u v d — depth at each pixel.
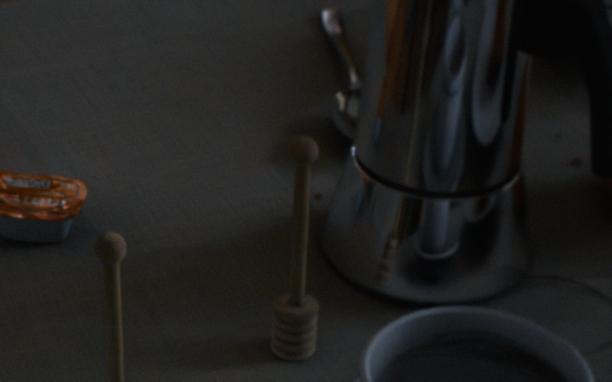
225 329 0.713
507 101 0.680
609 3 0.846
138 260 0.760
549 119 0.868
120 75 0.918
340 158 0.836
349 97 0.866
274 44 0.948
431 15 0.655
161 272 0.751
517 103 0.686
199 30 0.965
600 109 0.665
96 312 0.725
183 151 0.845
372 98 0.699
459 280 0.715
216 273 0.750
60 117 0.878
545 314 0.719
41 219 0.756
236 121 0.871
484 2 0.647
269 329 0.712
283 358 0.693
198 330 0.712
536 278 0.742
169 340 0.707
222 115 0.877
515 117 0.689
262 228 0.781
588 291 0.733
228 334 0.710
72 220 0.790
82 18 0.982
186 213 0.794
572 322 0.713
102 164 0.835
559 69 0.916
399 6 0.664
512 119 0.688
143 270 0.753
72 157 0.841
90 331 0.713
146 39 0.956
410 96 0.679
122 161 0.837
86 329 0.714
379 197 0.712
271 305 0.728
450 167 0.690
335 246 0.743
